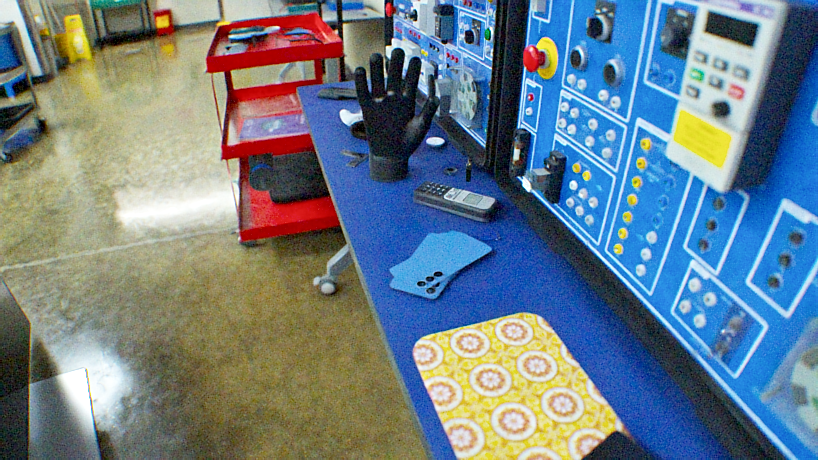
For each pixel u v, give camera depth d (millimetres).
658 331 532
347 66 4137
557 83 644
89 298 1665
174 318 1604
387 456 1200
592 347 548
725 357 430
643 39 468
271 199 1999
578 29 571
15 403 1111
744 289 399
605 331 569
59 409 1221
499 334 566
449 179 897
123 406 1269
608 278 616
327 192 2050
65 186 2456
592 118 585
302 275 1831
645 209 522
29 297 1646
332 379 1416
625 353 538
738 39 301
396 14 1288
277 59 1454
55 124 3391
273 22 1994
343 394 1370
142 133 3111
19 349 1287
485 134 901
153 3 6466
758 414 392
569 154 650
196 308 1654
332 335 1571
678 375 475
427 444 443
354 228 756
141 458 1132
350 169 928
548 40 639
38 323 1529
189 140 2968
